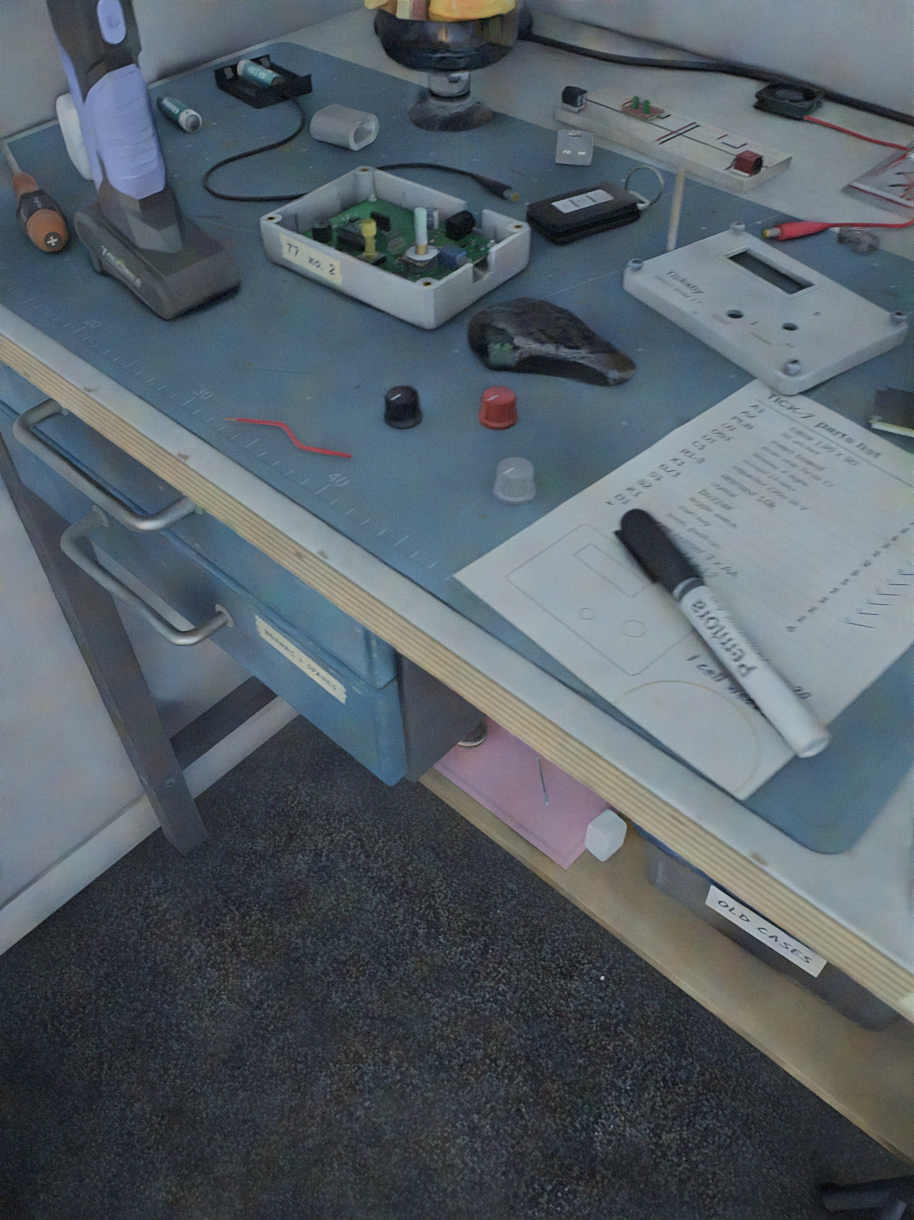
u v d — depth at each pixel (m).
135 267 0.543
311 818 1.346
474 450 0.474
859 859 0.333
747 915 0.940
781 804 0.345
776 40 0.784
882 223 0.612
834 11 0.741
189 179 0.671
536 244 0.603
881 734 0.363
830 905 0.322
